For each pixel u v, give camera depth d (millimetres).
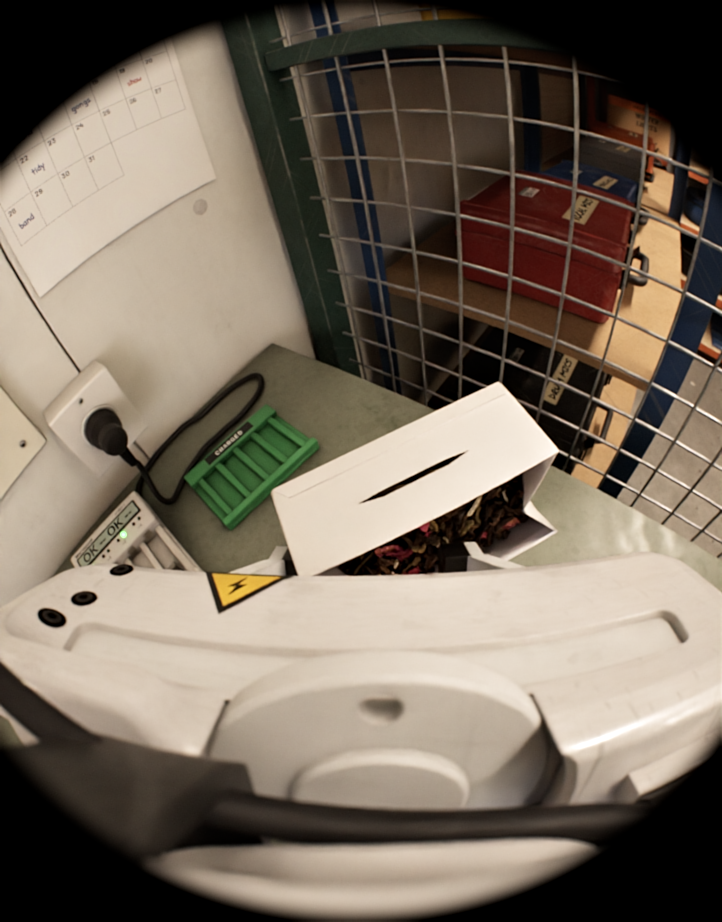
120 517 353
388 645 79
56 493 346
